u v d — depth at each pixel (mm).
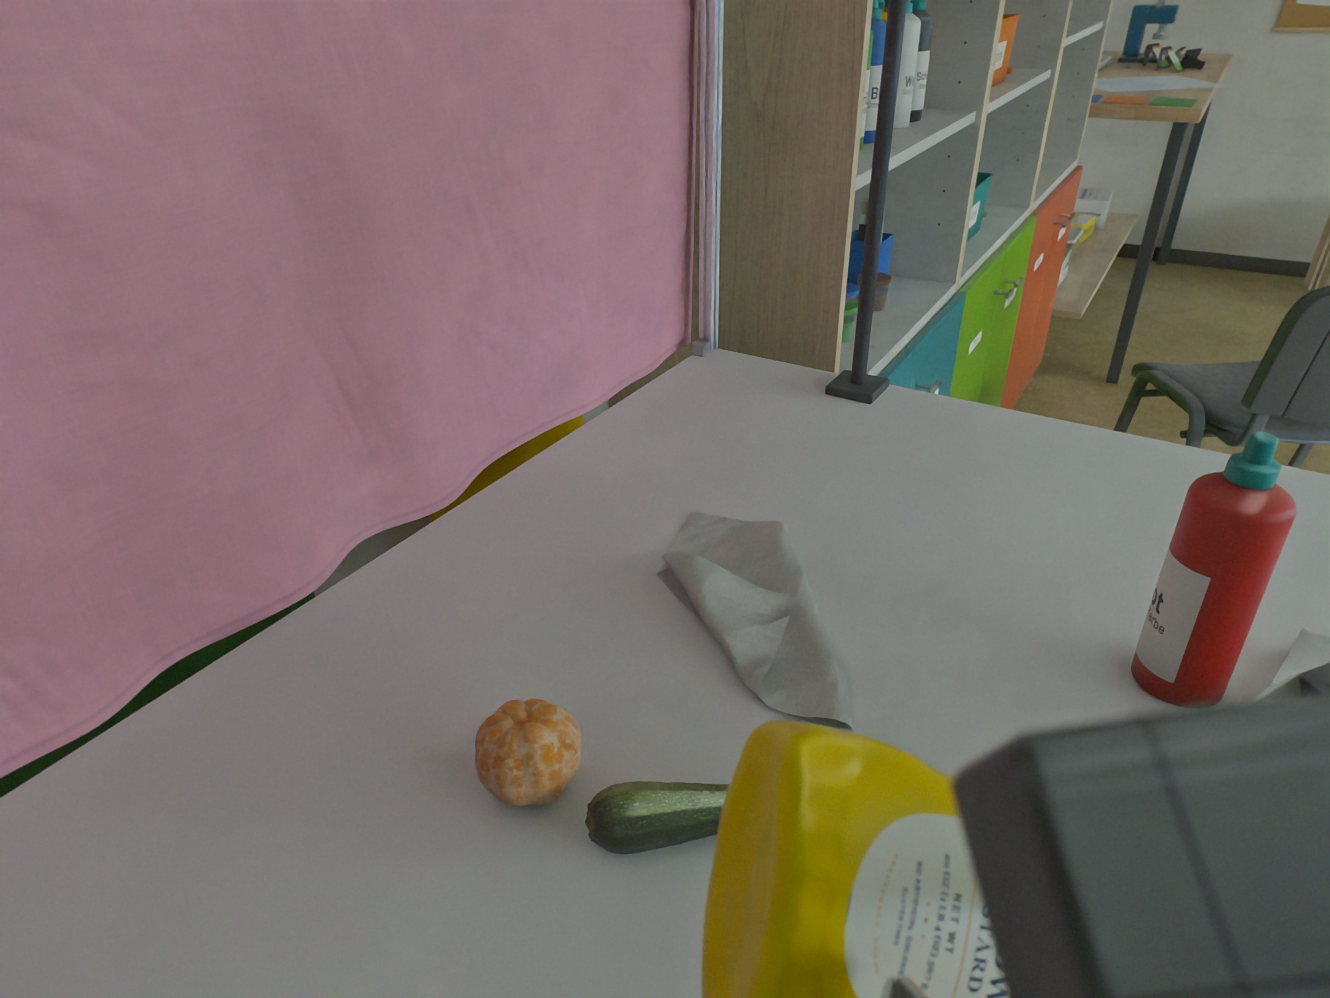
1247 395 1837
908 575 790
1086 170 4463
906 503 892
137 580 664
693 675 685
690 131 1116
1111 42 4188
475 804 585
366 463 822
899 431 1026
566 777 565
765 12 1150
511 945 502
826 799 250
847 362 1517
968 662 693
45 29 517
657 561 814
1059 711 648
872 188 993
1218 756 82
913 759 268
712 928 276
